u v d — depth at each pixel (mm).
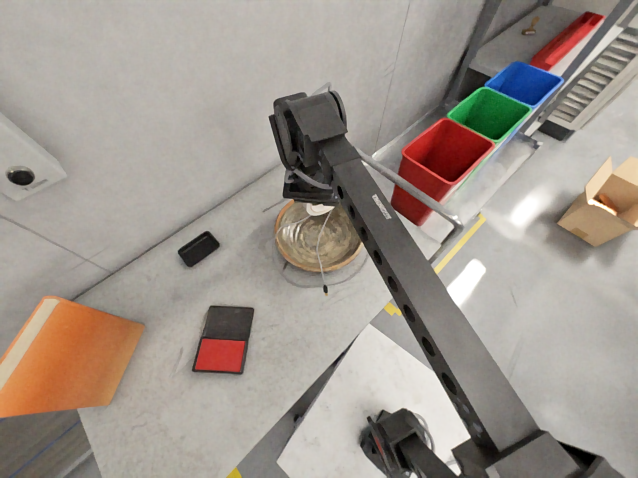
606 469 147
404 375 673
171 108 542
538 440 160
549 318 1387
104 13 394
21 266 539
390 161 1214
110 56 428
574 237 1623
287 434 1162
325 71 771
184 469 500
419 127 1327
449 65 1327
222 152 701
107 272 694
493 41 1421
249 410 544
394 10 809
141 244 711
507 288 1471
